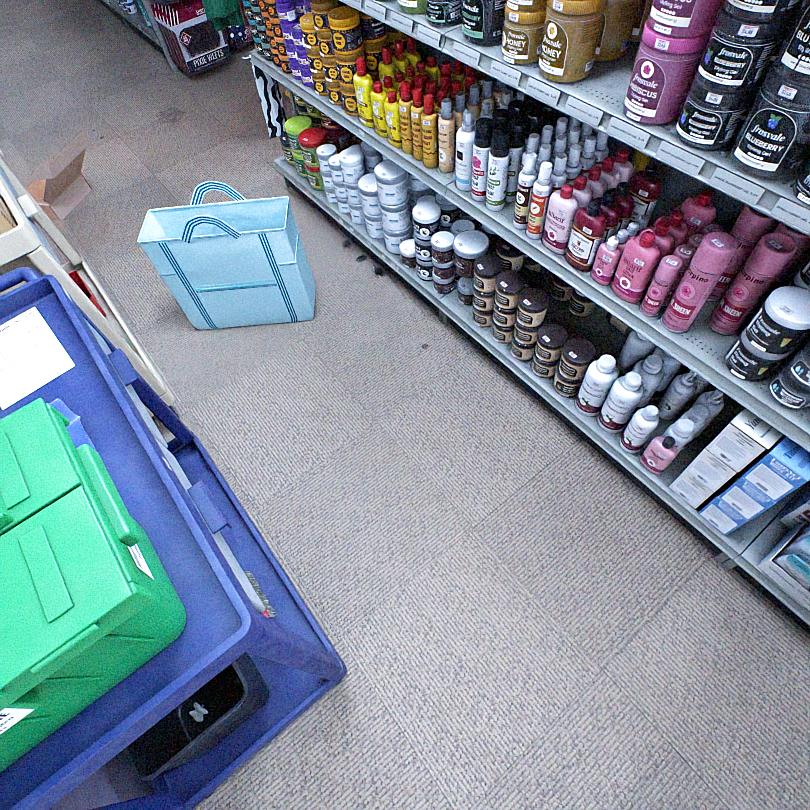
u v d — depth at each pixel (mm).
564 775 1230
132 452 855
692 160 885
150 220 1790
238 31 2067
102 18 3843
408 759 1269
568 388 1578
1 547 503
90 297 1870
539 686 1332
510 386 1832
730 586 1427
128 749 996
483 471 1665
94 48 3575
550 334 1546
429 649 1397
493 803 1212
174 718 1209
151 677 670
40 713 570
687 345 1144
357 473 1694
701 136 858
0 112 3183
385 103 1543
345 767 1270
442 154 1495
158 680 668
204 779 1159
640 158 1352
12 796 612
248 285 1881
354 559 1543
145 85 3233
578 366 1473
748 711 1271
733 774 1208
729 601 1407
